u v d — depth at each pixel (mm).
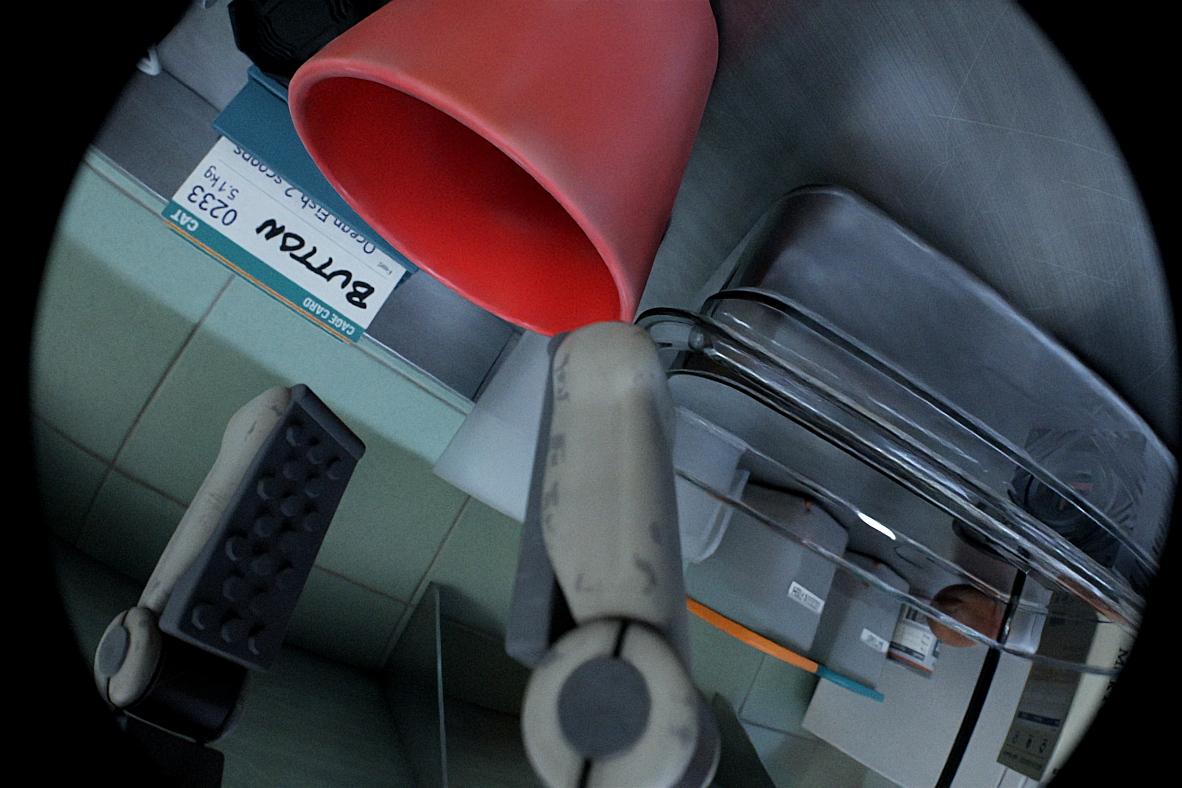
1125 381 177
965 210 159
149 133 346
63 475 344
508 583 570
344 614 477
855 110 149
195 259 395
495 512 557
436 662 425
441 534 526
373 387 483
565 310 177
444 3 96
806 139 168
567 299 178
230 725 53
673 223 247
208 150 374
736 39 147
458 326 501
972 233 165
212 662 53
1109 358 173
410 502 508
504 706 575
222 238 299
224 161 295
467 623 546
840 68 139
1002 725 611
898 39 122
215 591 52
